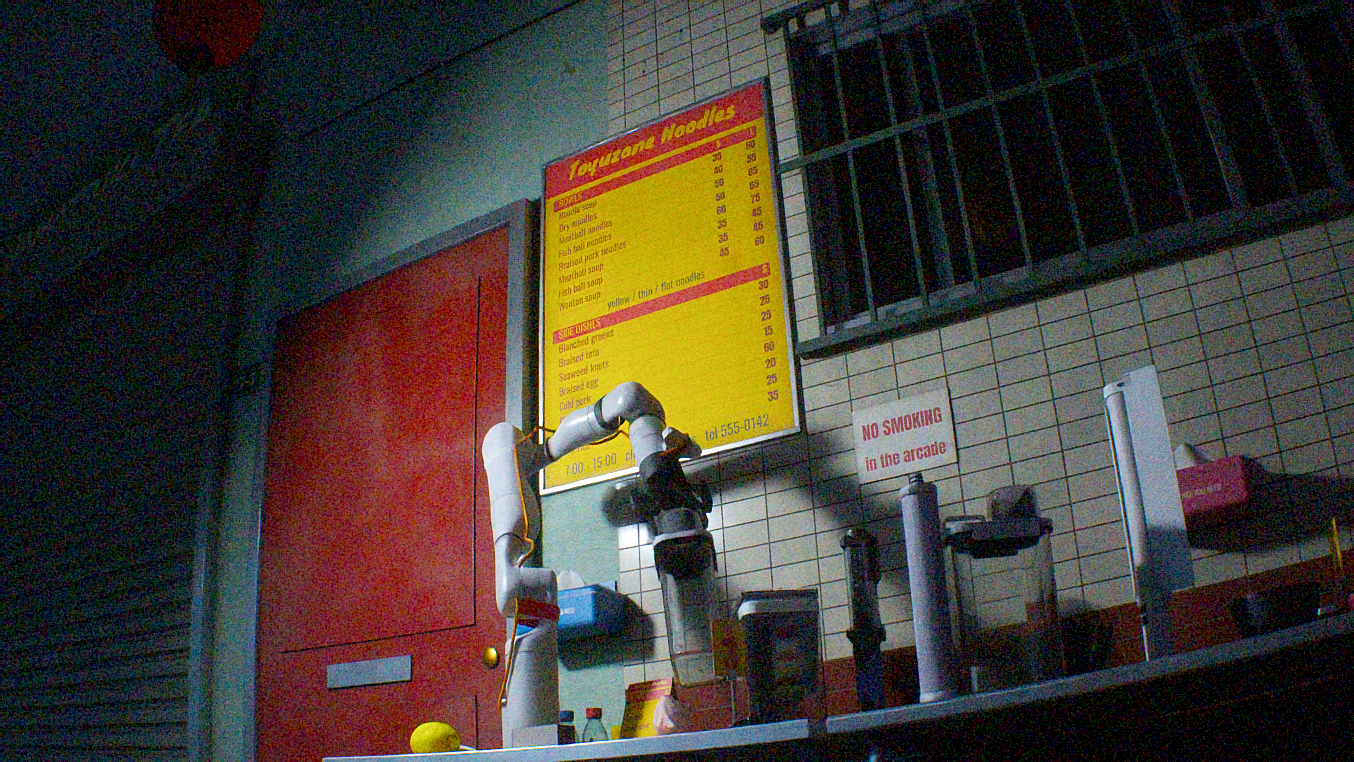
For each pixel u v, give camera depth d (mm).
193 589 3086
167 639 3135
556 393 2638
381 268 3046
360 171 3333
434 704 2498
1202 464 1745
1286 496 1752
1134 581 1520
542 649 1921
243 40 2376
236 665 2962
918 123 2319
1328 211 1844
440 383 2795
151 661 3162
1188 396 1900
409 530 2699
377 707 2585
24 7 3426
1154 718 1759
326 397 3016
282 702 2771
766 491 2286
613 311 2626
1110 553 1893
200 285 3622
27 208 4648
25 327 4239
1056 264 2106
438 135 3185
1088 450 1971
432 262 2963
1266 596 1312
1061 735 1834
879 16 2550
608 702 2318
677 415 2446
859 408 2237
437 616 2571
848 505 2185
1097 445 1965
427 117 3242
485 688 2446
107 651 3305
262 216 3559
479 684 2458
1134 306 2003
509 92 3082
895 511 2131
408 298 2968
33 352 4290
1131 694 1324
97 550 3500
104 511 3540
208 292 3559
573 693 2368
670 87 2769
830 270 2434
